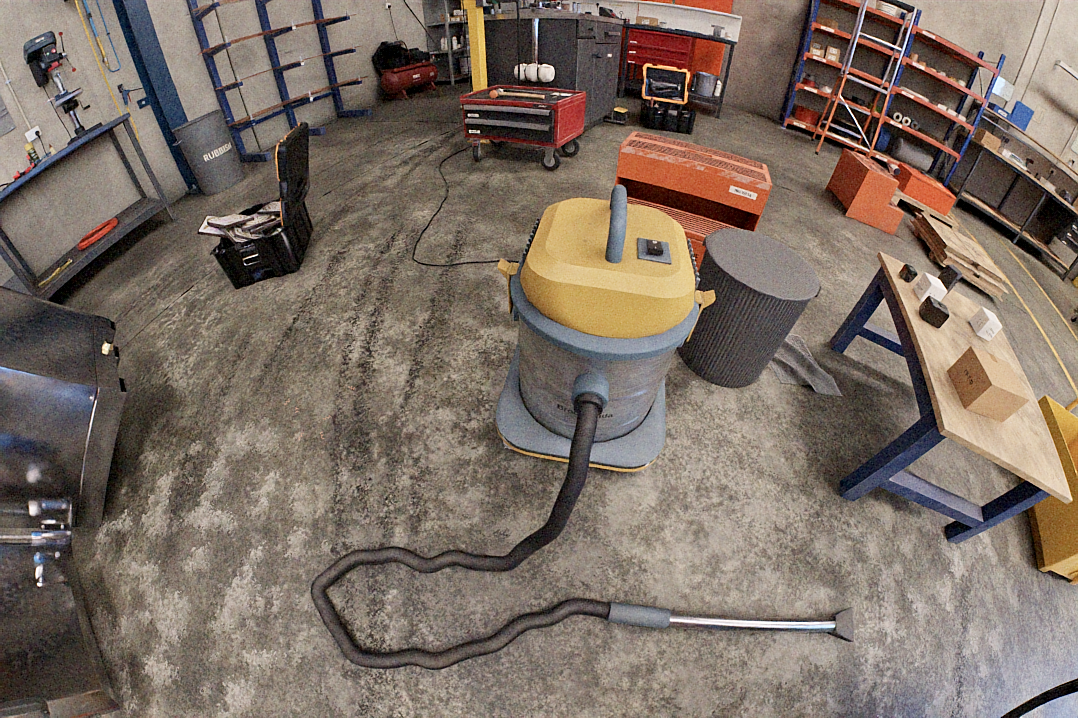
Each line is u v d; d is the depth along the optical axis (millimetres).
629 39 3122
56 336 597
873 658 496
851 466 801
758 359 882
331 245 1537
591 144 2347
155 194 2238
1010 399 391
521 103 1705
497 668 589
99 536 680
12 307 504
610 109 2709
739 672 544
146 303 1394
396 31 3578
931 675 425
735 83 3768
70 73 1122
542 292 520
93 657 400
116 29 1232
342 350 1112
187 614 599
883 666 478
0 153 928
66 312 701
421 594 679
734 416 925
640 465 743
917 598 550
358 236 1570
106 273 1712
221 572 675
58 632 370
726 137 2762
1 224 1130
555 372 634
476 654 586
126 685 456
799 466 818
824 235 1622
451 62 4212
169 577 647
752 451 856
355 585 685
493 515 787
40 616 358
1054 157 1513
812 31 2472
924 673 435
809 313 1196
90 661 385
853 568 635
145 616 574
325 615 615
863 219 1794
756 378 978
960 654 427
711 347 921
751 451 857
